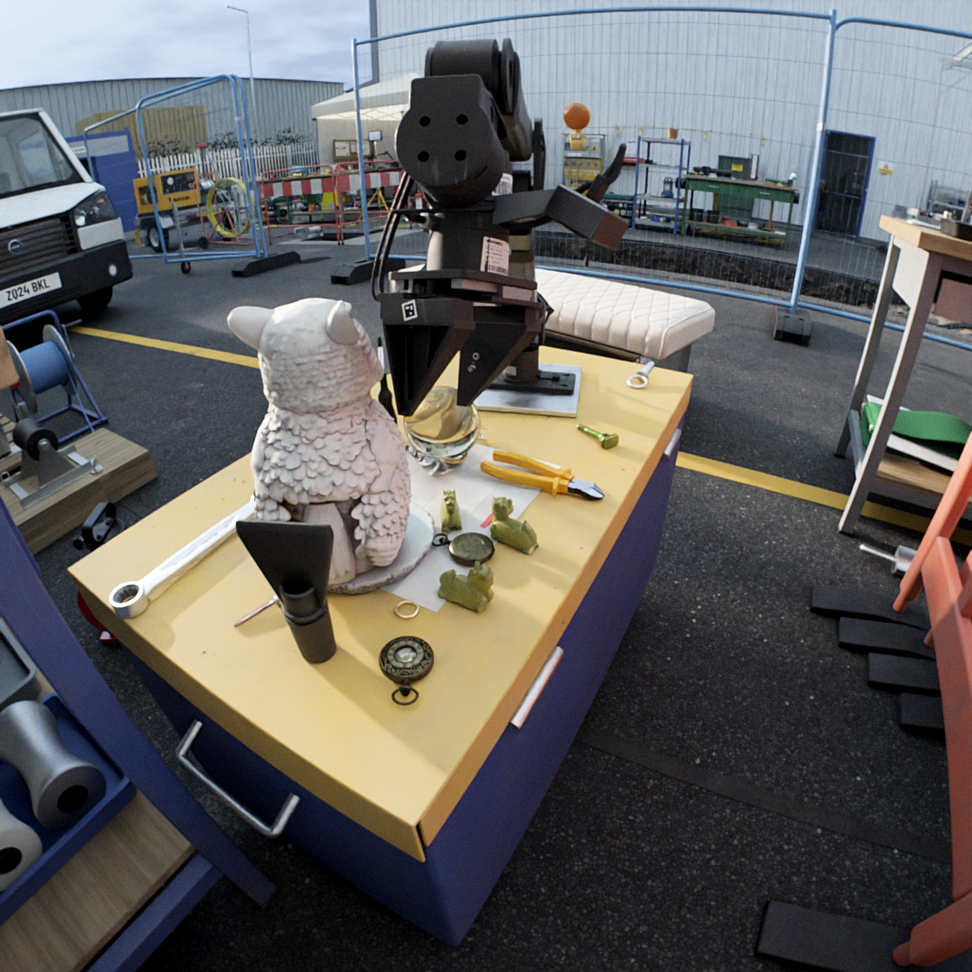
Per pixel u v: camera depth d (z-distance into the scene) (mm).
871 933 564
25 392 1940
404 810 337
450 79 279
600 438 759
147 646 469
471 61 335
